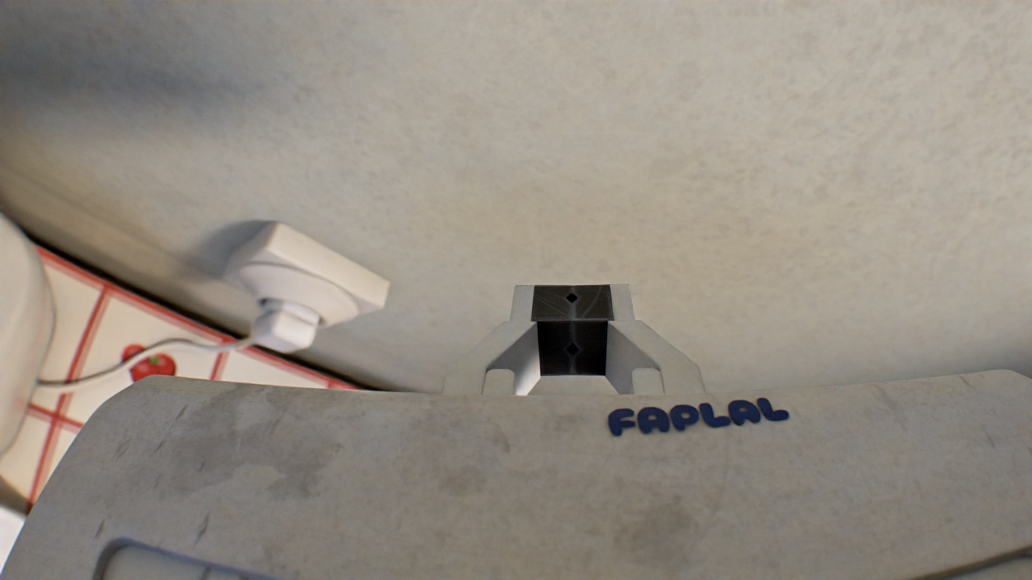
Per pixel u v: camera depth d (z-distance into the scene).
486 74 0.160
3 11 0.139
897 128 0.143
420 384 0.558
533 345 0.118
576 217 0.225
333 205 0.246
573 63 0.150
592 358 0.122
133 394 0.090
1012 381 0.071
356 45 0.154
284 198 0.247
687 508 0.064
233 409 0.086
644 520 0.064
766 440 0.072
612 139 0.178
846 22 0.116
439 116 0.180
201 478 0.073
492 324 0.357
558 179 0.203
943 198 0.166
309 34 0.152
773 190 0.185
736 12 0.123
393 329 0.401
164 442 0.079
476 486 0.071
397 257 0.286
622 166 0.190
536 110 0.171
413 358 0.467
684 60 0.142
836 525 0.058
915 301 0.239
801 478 0.065
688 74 0.146
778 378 0.377
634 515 0.065
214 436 0.080
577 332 0.118
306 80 0.171
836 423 0.072
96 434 0.080
